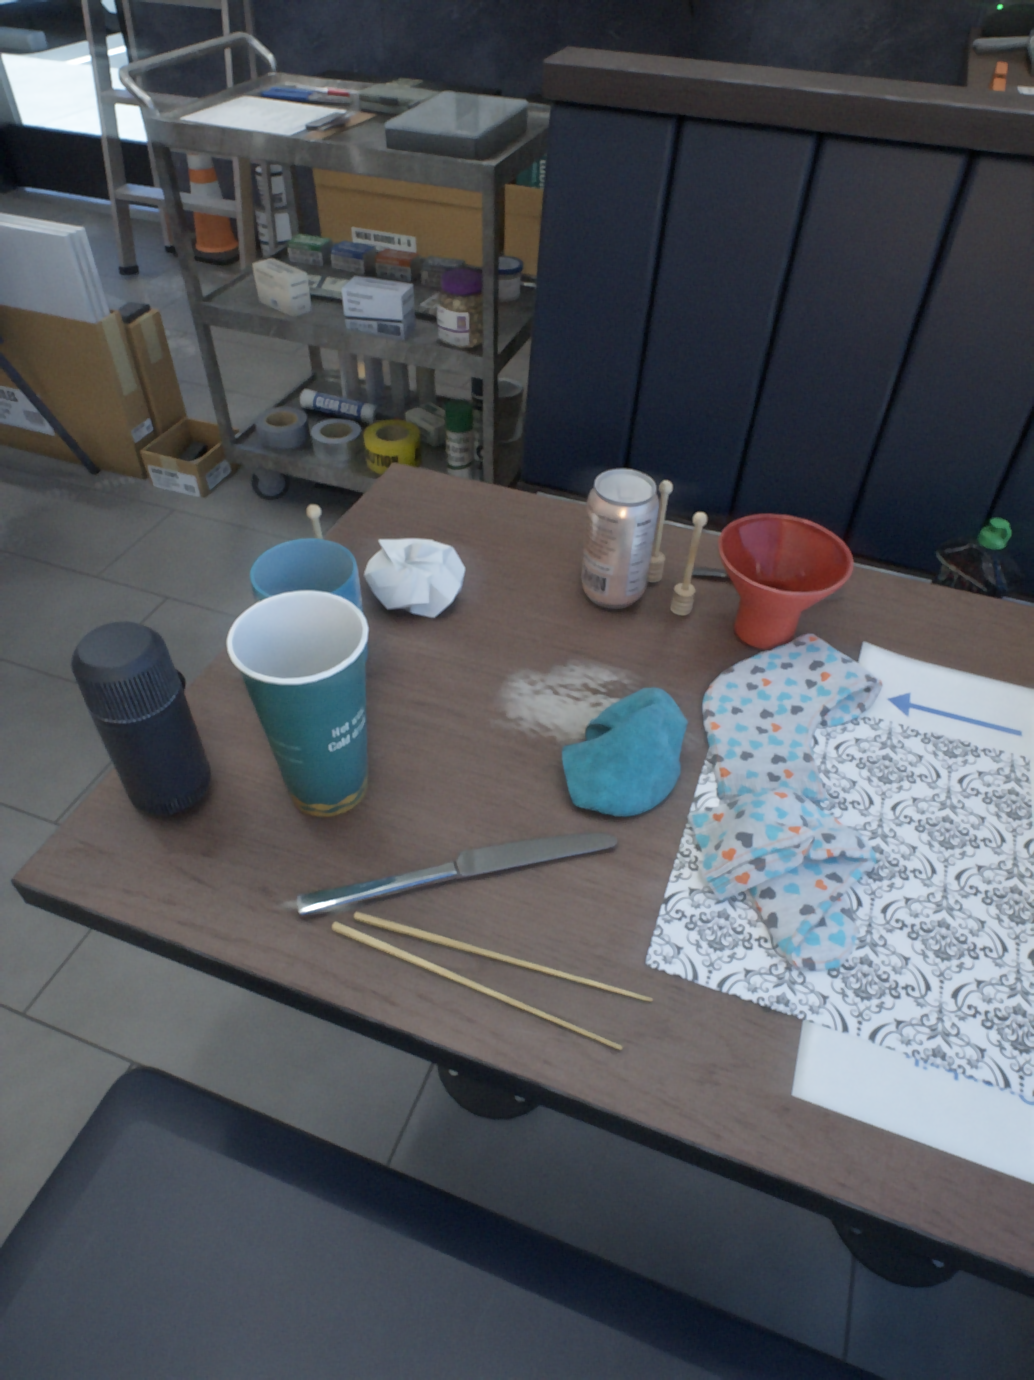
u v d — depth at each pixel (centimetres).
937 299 119.6
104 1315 70.2
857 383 128.7
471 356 179.0
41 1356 68.3
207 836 66.5
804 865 64.3
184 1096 82.5
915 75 256.7
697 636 83.9
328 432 221.8
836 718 75.7
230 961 59.4
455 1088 127.7
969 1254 48.7
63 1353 68.5
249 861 65.0
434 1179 119.7
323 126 171.4
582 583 86.2
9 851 154.7
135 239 365.3
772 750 72.9
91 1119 81.0
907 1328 109.3
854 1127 52.9
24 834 157.3
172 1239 74.0
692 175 121.4
